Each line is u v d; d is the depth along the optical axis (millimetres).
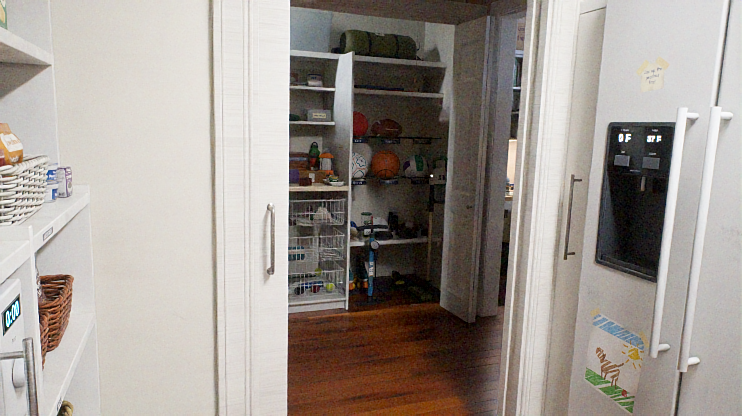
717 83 1255
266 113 1501
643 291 1461
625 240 1638
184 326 1469
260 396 1628
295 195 4174
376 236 3992
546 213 1843
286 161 1543
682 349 1285
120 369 1426
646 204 1569
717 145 1250
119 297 1397
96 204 1342
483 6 3467
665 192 1507
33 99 1238
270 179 1534
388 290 4143
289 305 3583
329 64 3931
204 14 1363
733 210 1218
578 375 1709
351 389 2573
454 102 3529
